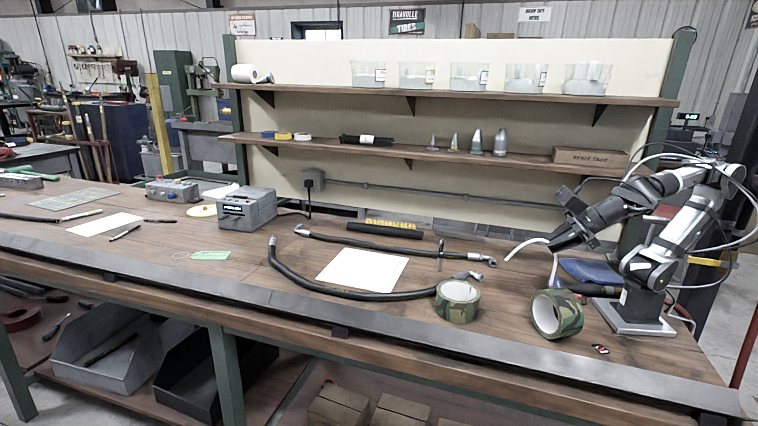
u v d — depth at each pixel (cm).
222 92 710.6
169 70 725.2
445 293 104.2
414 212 151.5
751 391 194.2
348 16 630.1
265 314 98.3
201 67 659.3
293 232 147.9
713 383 79.2
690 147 271.8
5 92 952.0
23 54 891.6
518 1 545.9
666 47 109.3
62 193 187.1
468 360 84.1
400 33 610.6
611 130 120.5
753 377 203.3
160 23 746.5
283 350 183.9
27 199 178.0
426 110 136.8
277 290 101.6
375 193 154.2
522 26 555.3
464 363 83.2
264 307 97.2
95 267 111.8
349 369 173.1
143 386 161.7
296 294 100.0
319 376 168.8
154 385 151.4
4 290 225.5
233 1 717.3
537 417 150.9
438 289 99.9
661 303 94.1
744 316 255.2
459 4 572.8
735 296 278.4
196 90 719.0
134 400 154.9
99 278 113.4
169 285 106.3
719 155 261.2
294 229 146.2
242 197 147.4
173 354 158.9
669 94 110.7
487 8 561.4
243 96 158.8
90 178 511.2
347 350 89.5
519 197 136.5
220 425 144.8
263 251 132.1
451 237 146.3
